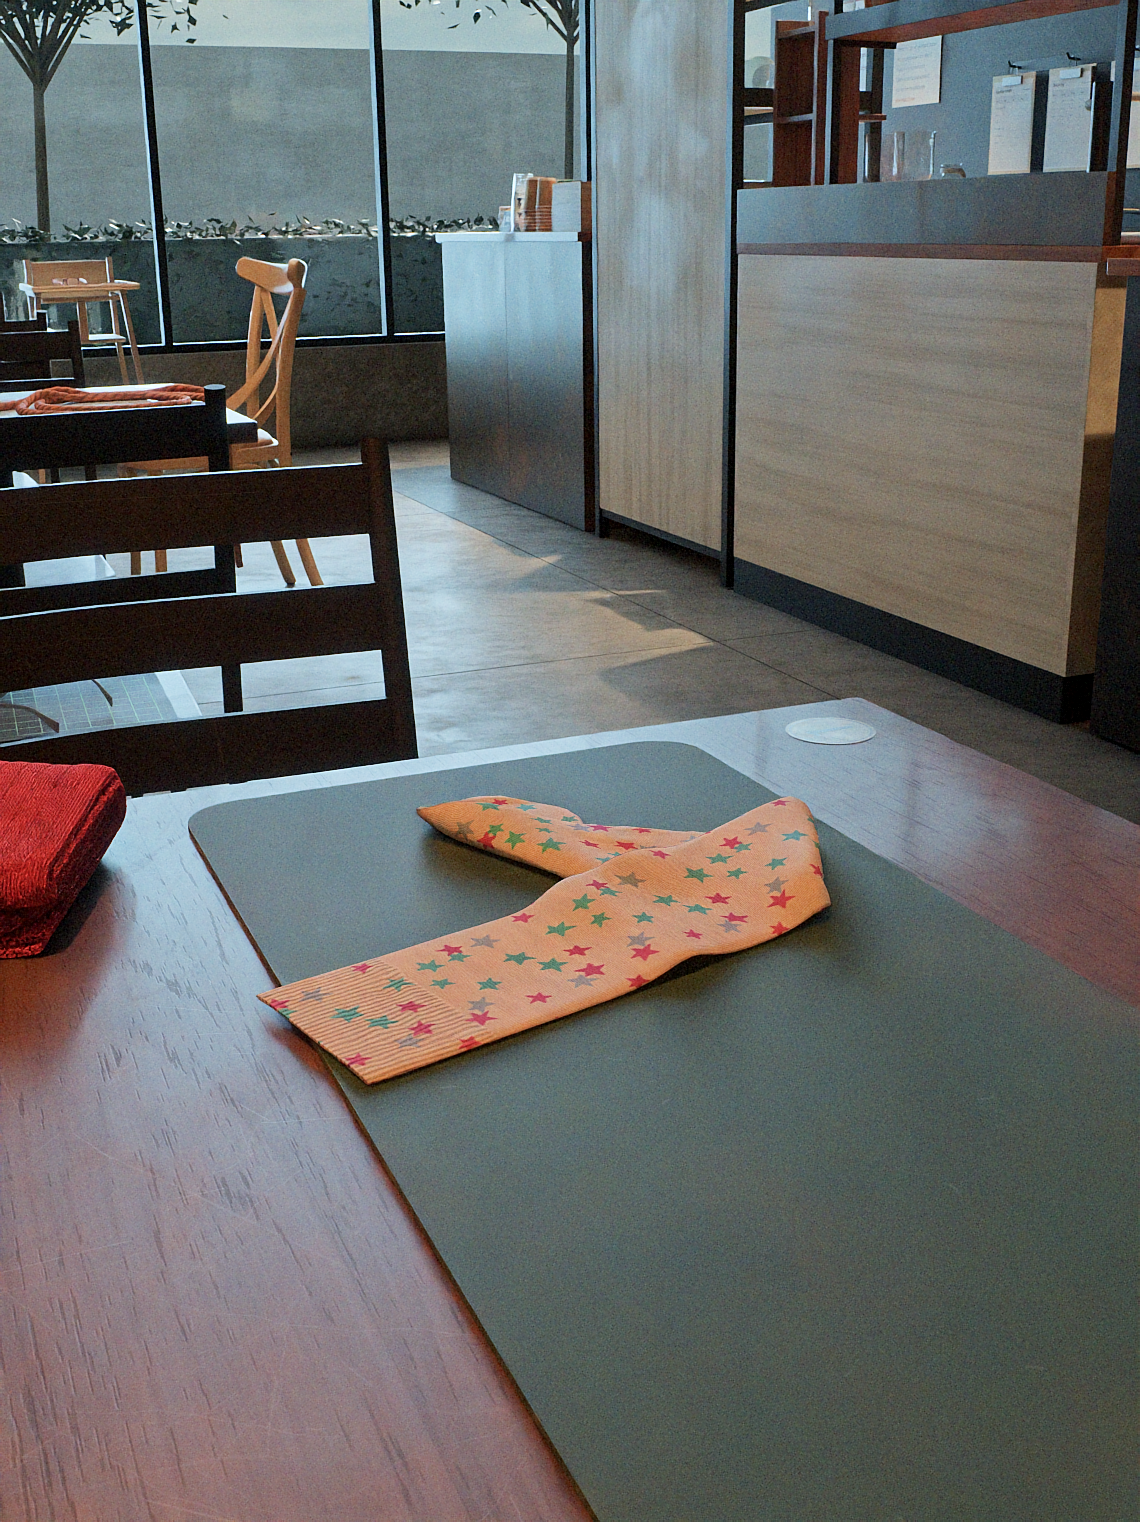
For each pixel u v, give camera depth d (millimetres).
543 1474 291
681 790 638
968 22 3357
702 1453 292
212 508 1071
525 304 5523
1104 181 2885
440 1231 359
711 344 4343
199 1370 318
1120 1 2810
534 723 3271
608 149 4761
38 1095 422
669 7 4295
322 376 7502
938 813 616
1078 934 510
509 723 3273
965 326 3318
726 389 4296
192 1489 288
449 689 3521
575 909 513
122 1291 343
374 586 1112
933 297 3404
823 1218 361
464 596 4410
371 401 7627
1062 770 2947
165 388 2213
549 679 3588
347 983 473
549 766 669
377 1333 329
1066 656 3169
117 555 5055
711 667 3667
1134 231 4995
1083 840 587
